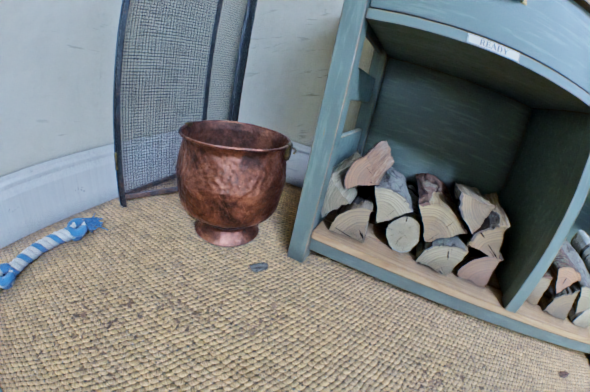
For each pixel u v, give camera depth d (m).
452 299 0.494
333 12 0.771
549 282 0.415
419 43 0.449
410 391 0.354
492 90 0.612
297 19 0.833
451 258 0.500
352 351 0.424
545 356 0.395
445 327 0.497
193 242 0.616
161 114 0.781
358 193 0.670
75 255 0.465
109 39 0.506
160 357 0.339
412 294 0.589
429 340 0.462
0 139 0.336
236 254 0.612
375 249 0.573
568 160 0.349
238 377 0.345
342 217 0.576
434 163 0.773
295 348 0.414
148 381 0.297
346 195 0.588
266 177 0.539
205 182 0.503
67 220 0.555
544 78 0.286
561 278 0.391
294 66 0.906
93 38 0.464
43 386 0.205
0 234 0.373
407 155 0.806
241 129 0.704
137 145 0.666
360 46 0.428
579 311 0.355
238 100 0.937
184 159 0.521
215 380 0.331
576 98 0.261
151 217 0.666
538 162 0.486
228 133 0.704
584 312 0.352
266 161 0.526
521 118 0.593
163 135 0.816
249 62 0.978
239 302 0.484
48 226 0.510
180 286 0.484
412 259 0.561
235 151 0.483
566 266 0.381
